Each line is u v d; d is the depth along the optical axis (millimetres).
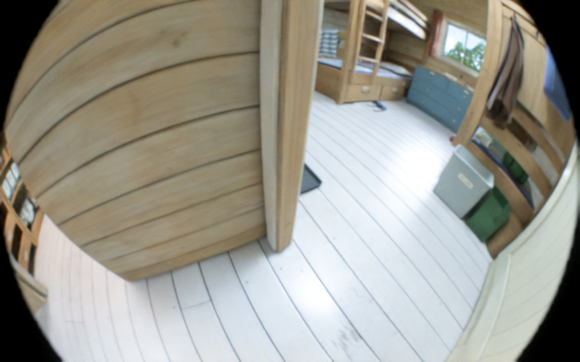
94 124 187
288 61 238
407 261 668
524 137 887
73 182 198
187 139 331
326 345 437
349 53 1504
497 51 331
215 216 520
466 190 753
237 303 539
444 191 915
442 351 305
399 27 1822
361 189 989
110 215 306
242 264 655
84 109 157
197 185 416
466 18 959
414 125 1818
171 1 143
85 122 171
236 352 401
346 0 1173
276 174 419
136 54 172
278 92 287
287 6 181
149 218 388
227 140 384
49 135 108
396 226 811
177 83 251
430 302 505
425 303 507
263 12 213
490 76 483
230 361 370
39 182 110
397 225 815
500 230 550
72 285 316
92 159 220
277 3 178
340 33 1464
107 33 109
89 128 183
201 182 417
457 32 1281
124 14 107
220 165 416
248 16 228
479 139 865
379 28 2335
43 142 98
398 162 1214
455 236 742
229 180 461
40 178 111
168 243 483
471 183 710
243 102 345
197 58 242
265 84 297
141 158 292
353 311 529
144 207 361
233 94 323
